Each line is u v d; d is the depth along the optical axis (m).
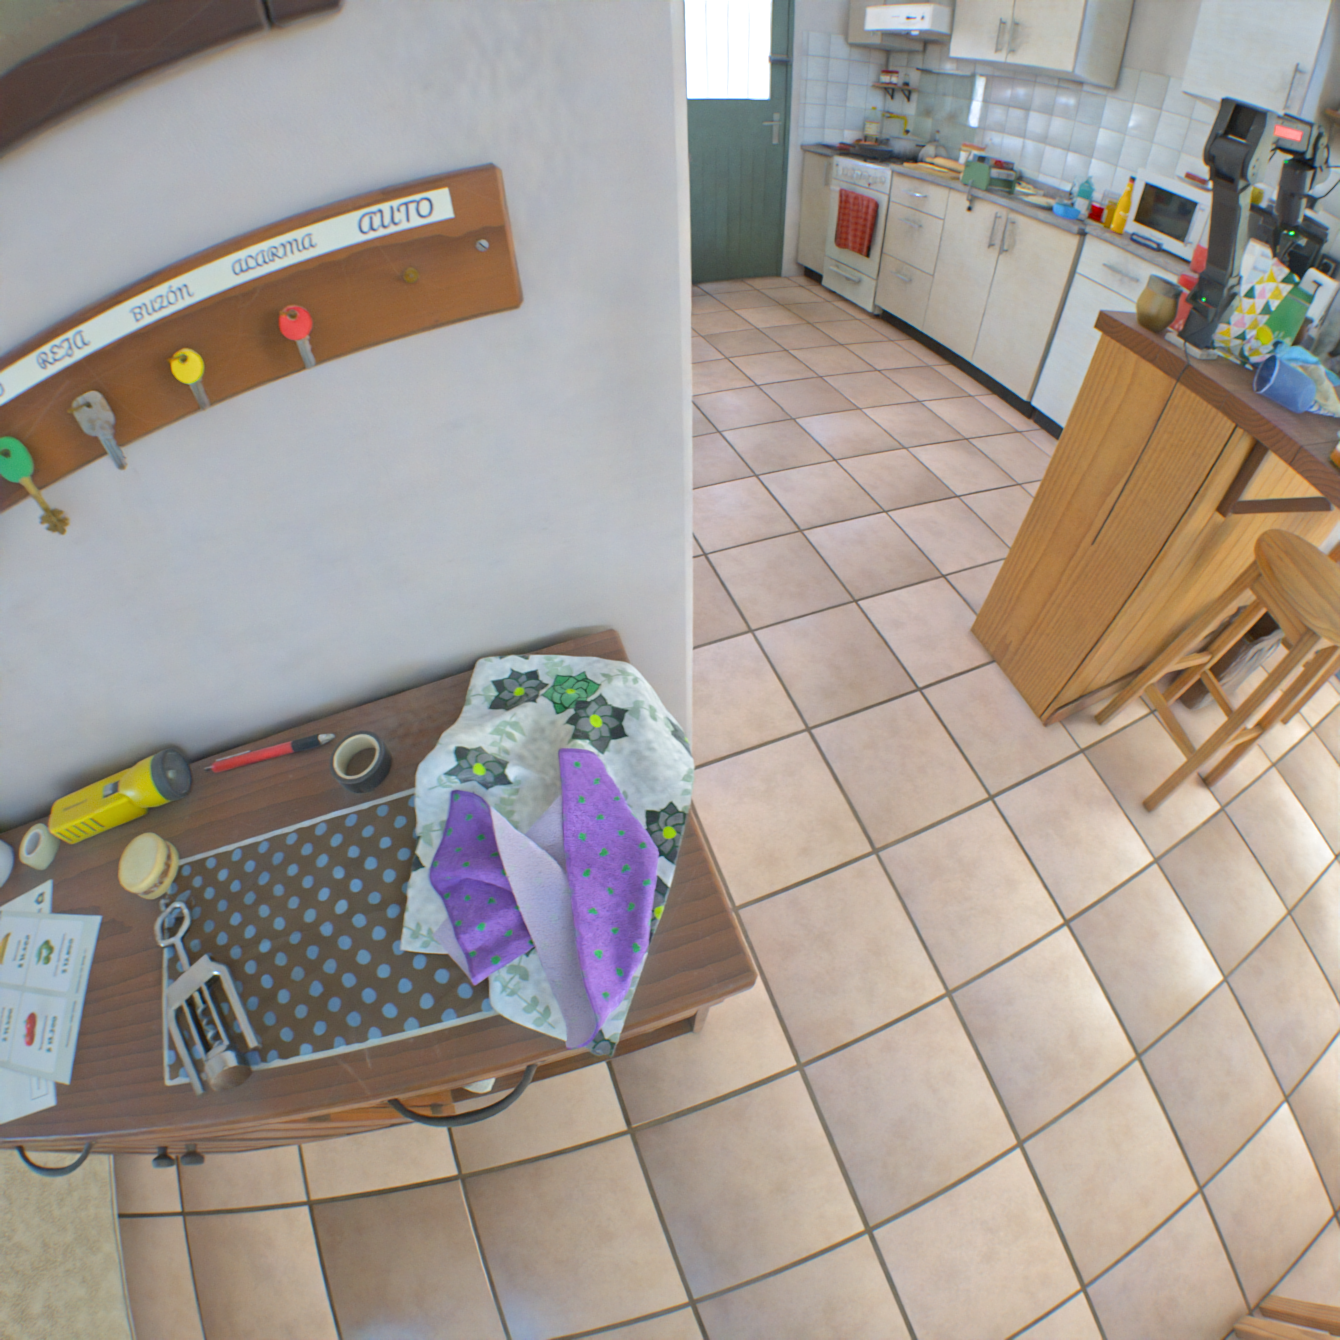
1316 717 1.308
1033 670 1.356
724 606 1.650
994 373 2.311
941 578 1.690
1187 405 0.742
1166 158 1.399
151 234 0.198
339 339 0.276
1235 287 0.622
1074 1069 0.905
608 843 0.406
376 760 0.452
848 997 1.046
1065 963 1.031
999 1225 0.759
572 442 0.401
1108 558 1.033
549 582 0.498
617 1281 0.766
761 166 2.843
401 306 0.276
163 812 0.447
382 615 0.460
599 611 0.546
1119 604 1.039
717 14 2.065
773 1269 0.766
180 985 0.343
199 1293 0.679
